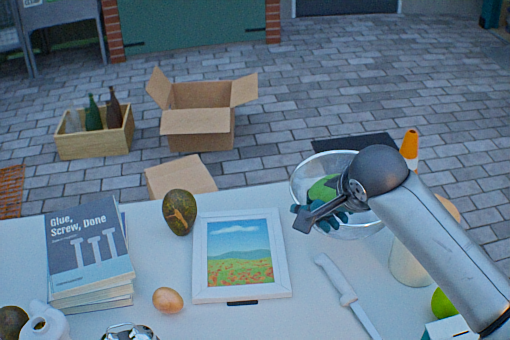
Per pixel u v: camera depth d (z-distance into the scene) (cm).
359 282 87.3
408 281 84.9
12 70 350.9
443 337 66.4
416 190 51.7
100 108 259.9
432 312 80.6
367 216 101.3
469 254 47.8
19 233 98.4
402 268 84.3
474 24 407.7
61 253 84.3
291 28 386.5
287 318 81.4
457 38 375.5
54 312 71.5
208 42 348.6
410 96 292.9
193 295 83.7
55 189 227.4
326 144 251.5
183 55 348.1
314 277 88.7
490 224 200.6
